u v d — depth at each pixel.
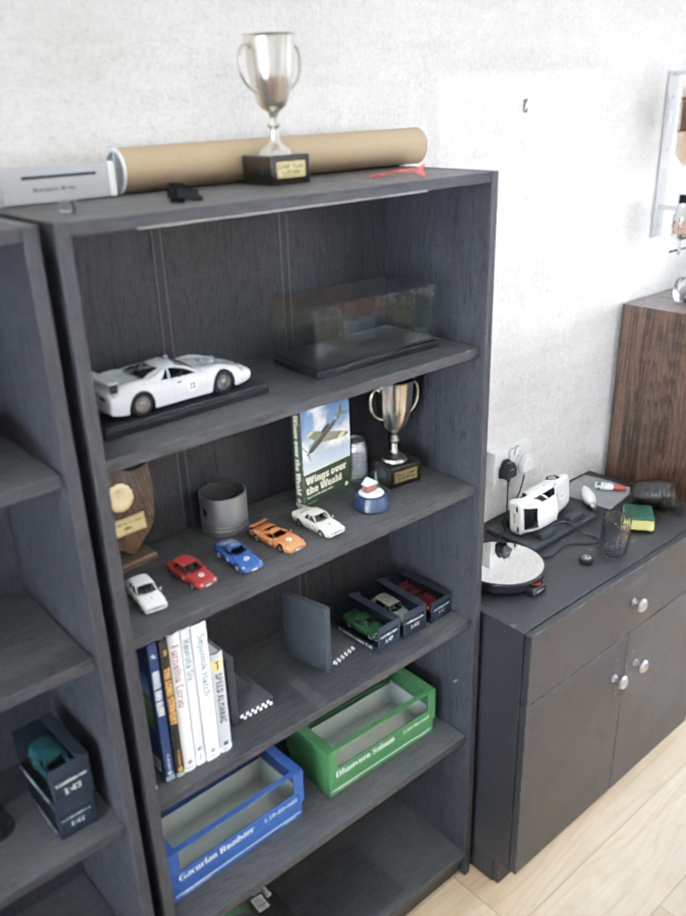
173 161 1.273
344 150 1.478
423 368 1.479
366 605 1.765
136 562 1.419
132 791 1.298
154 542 1.504
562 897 2.041
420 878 2.008
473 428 1.640
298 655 1.696
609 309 2.315
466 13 1.665
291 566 1.412
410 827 2.149
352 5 1.484
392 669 1.674
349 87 1.530
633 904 2.017
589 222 2.138
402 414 1.634
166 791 1.385
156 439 1.185
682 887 2.056
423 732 1.931
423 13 1.594
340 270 1.618
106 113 1.254
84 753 1.279
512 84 1.809
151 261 1.352
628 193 2.216
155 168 1.256
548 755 1.947
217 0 1.318
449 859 2.056
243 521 1.523
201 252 1.407
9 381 1.132
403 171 1.394
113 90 1.251
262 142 1.380
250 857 1.643
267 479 1.647
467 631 1.827
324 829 1.700
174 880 1.528
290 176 1.321
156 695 1.332
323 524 1.505
